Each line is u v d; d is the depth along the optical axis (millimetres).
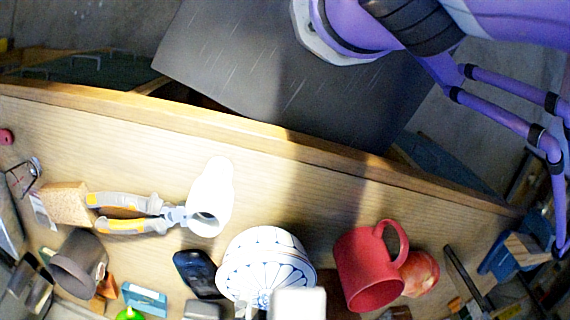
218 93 355
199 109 274
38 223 308
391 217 330
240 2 290
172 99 591
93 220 280
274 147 266
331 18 208
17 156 238
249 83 351
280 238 269
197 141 257
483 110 205
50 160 249
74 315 437
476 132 1242
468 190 354
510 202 1444
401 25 125
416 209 327
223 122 259
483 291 575
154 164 267
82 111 226
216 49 322
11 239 264
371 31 187
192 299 401
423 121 1195
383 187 302
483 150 1314
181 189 285
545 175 1255
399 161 567
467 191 345
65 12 742
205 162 270
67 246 265
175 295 400
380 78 355
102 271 301
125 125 240
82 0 738
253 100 364
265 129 277
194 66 331
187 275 343
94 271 283
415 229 349
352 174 291
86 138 242
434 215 338
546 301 872
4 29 629
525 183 1361
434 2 98
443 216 342
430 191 313
